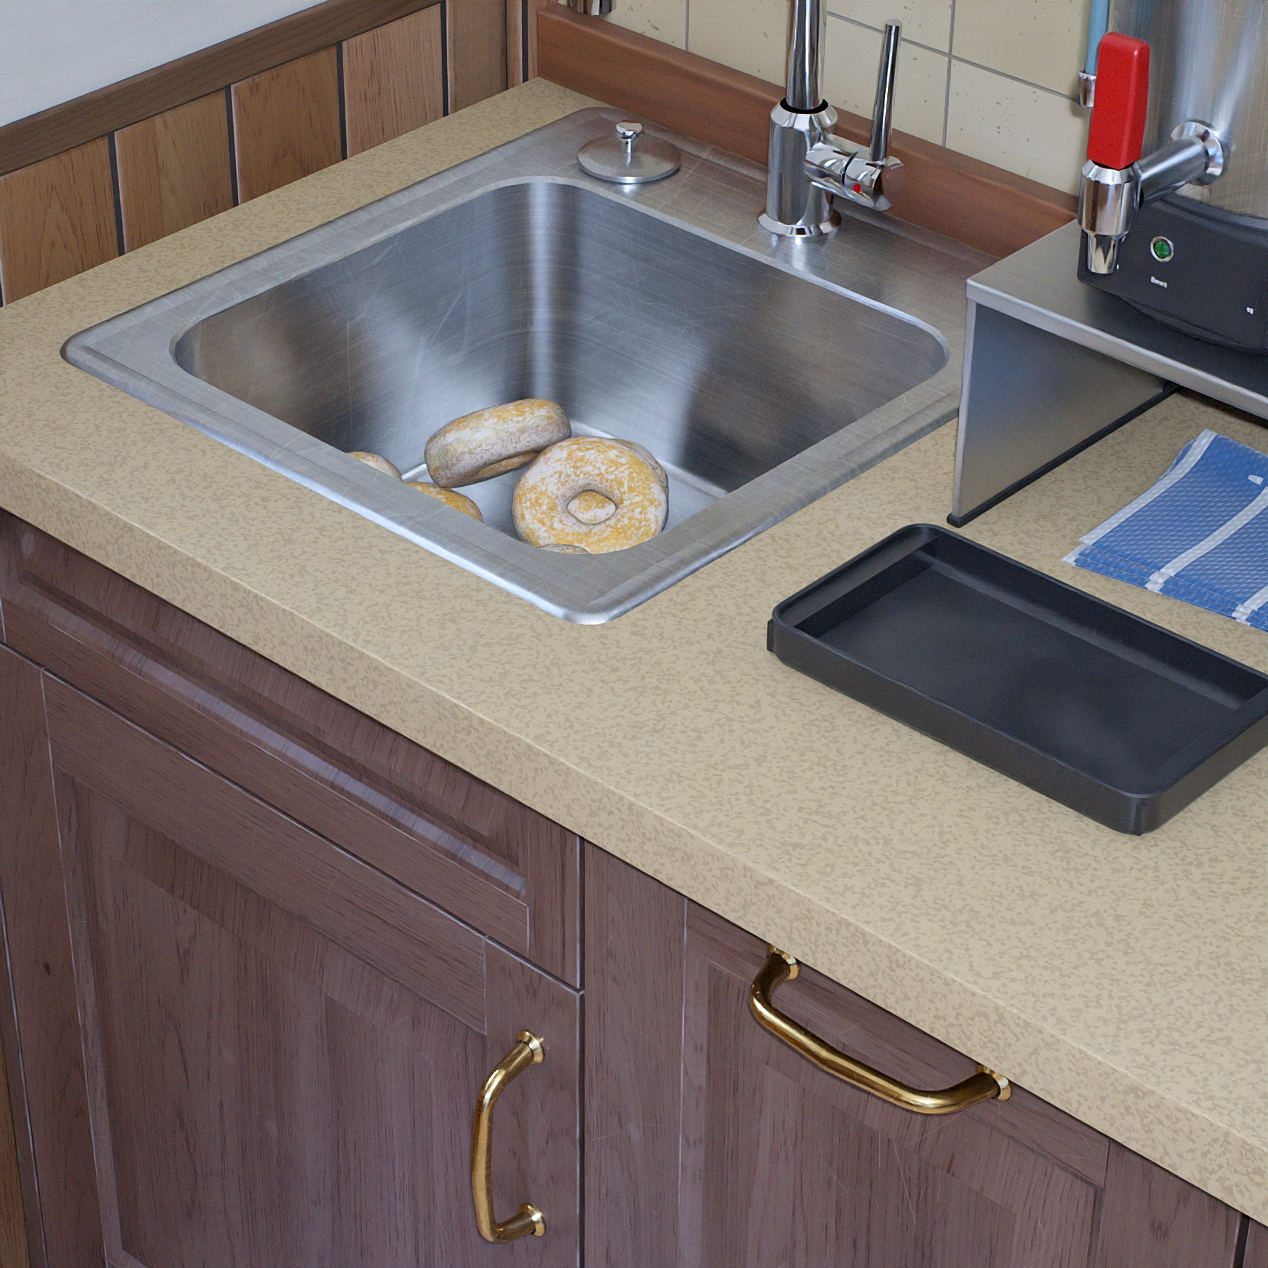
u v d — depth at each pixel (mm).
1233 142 1525
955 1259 1580
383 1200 1938
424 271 2063
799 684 1619
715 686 1617
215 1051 2005
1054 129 1964
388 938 1813
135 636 1872
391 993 1847
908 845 1509
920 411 1844
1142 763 1558
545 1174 1801
